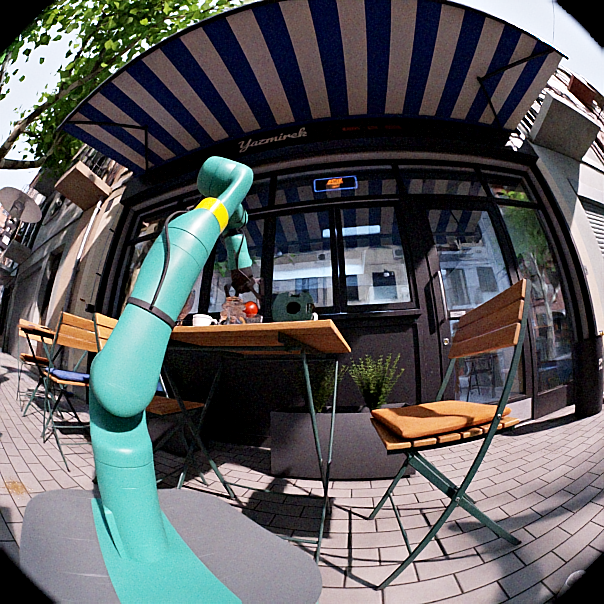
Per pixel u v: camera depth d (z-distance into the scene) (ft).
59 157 9.944
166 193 8.799
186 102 5.692
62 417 3.868
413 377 5.425
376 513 2.182
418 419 1.646
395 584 0.926
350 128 6.883
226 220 1.330
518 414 4.363
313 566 0.696
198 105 5.985
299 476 3.631
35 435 2.204
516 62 2.481
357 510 2.451
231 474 3.660
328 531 1.993
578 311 4.460
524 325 1.373
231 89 5.575
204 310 7.067
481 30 2.094
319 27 3.424
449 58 3.690
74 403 5.836
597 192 4.663
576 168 5.323
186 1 5.454
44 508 0.388
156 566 0.466
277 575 0.618
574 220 4.921
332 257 6.731
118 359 0.725
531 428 3.658
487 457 3.165
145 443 0.785
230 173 1.371
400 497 2.635
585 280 4.106
